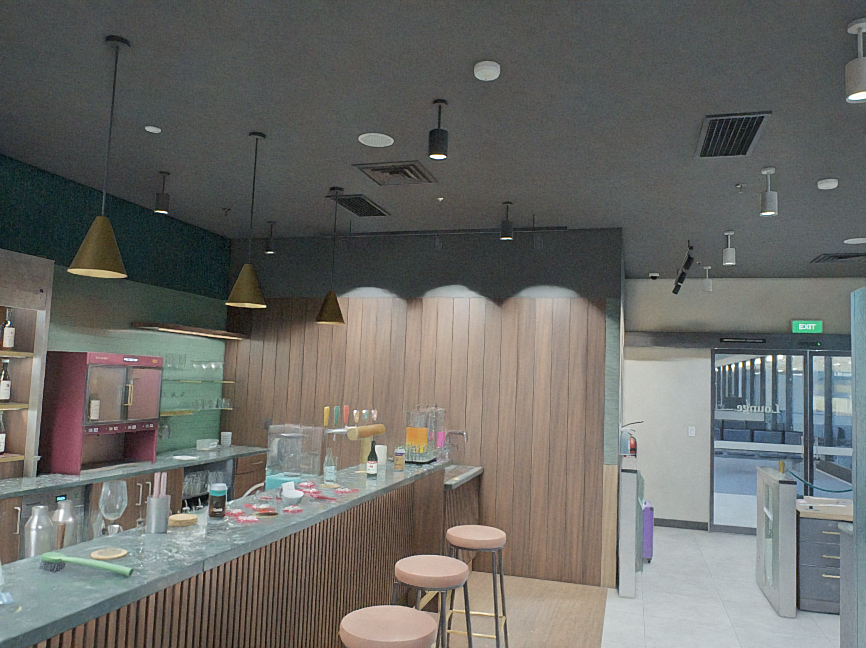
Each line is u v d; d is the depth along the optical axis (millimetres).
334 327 6171
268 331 6373
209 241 6245
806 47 2498
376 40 2585
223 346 6478
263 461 6087
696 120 3230
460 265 5865
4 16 2495
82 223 4790
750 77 2760
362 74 2883
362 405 6017
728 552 6552
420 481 4664
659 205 4765
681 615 4674
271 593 2812
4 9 2445
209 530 2288
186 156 4081
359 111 3288
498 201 4834
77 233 4748
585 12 2331
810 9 2248
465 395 5743
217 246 6367
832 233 5373
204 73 2928
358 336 6091
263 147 3868
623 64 2698
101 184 4778
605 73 2783
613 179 4210
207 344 6232
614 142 3569
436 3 2313
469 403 5726
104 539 2106
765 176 4024
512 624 4384
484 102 3124
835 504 5187
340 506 2843
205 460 5252
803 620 4649
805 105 3005
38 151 4083
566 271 5585
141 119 3497
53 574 1730
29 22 2534
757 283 7615
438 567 2998
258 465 6006
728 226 5289
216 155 4042
